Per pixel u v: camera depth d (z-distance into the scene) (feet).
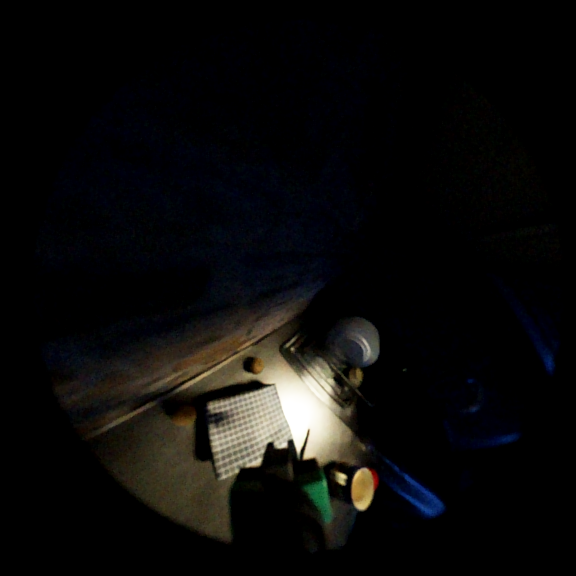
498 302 0.496
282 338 1.366
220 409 0.495
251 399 0.619
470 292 0.939
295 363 1.190
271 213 0.231
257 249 0.301
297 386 1.005
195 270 0.201
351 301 2.368
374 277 2.002
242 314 0.517
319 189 0.274
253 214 0.203
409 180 0.568
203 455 0.314
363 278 2.125
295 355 1.284
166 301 0.173
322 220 0.379
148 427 0.260
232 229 0.193
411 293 1.628
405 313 1.745
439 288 1.328
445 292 1.272
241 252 0.269
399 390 1.479
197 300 0.261
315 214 0.339
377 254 1.882
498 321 0.599
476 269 0.601
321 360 1.305
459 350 1.125
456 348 1.163
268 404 0.640
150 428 0.263
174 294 0.181
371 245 1.910
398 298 1.780
